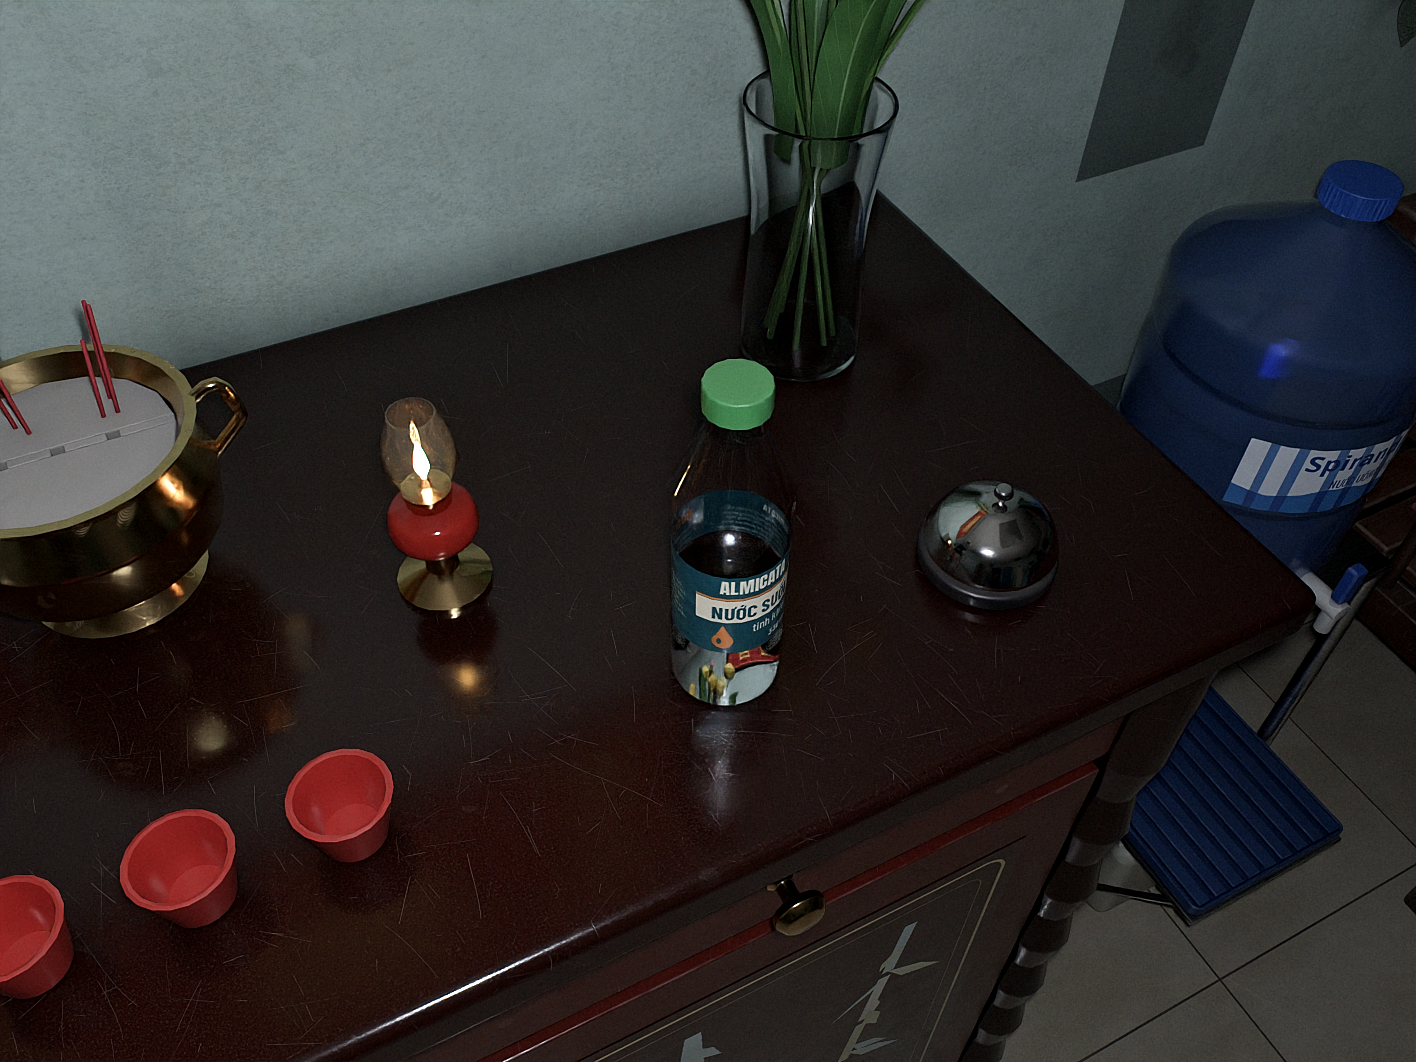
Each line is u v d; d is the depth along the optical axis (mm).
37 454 634
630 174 924
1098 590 727
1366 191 1027
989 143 1080
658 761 641
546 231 924
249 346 872
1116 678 684
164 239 789
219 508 675
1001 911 987
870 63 735
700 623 614
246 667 676
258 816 614
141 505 615
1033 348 881
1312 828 1482
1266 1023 1599
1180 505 777
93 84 707
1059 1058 1563
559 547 741
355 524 751
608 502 768
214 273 821
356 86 780
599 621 703
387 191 840
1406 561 1547
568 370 854
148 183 760
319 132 789
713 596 594
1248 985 1633
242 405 669
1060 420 829
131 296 805
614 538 747
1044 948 1074
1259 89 1204
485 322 889
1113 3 1036
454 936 574
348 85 777
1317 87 1245
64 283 778
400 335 877
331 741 645
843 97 704
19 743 640
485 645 690
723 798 627
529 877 595
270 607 705
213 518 666
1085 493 782
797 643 695
